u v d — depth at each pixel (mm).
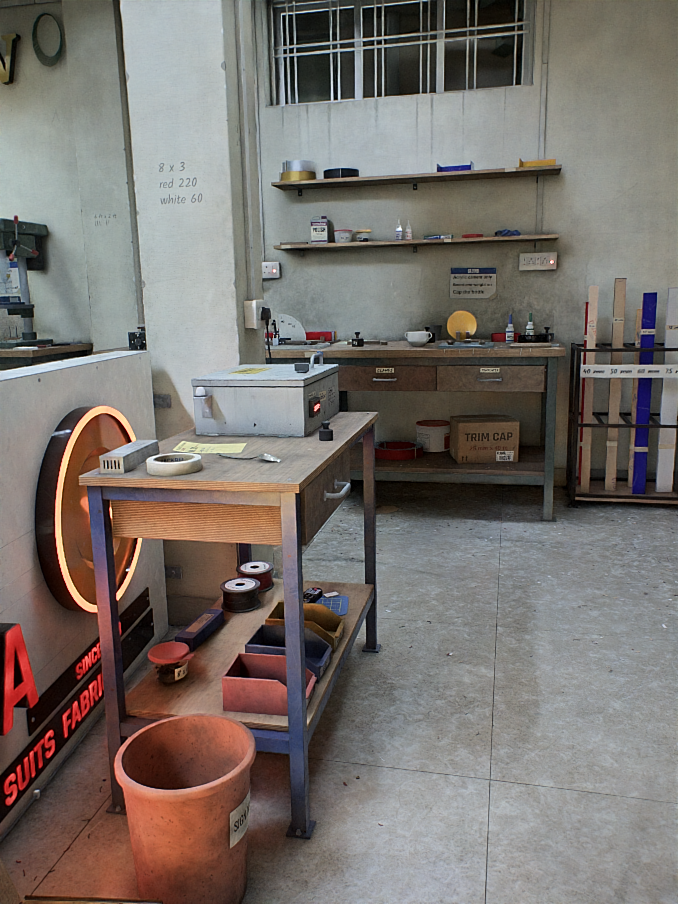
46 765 1702
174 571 2491
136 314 4477
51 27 4342
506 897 1371
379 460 3873
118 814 1611
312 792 1663
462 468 3656
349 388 3671
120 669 1578
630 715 1939
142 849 1286
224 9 2143
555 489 4139
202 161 2217
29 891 1414
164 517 1502
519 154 3932
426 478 3672
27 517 1621
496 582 2832
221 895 1312
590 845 1494
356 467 3747
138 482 1453
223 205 2228
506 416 3897
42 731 1683
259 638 1807
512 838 1515
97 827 1574
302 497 1432
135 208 4431
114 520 1528
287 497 1403
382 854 1478
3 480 1531
